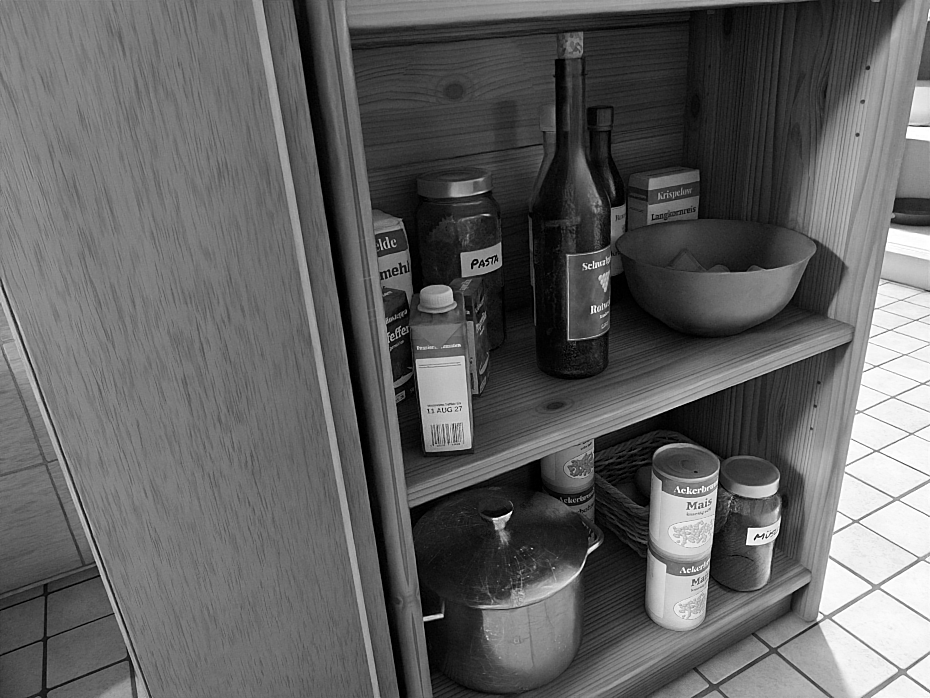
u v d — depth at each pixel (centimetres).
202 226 39.3
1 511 106.9
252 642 50.4
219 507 45.6
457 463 58.0
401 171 75.3
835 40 71.4
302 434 46.7
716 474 77.0
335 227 45.8
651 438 108.0
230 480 45.3
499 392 68.9
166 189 37.8
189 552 45.7
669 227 86.8
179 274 39.6
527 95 79.5
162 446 42.4
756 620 93.7
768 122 80.7
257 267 41.6
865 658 89.9
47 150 34.6
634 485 103.6
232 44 37.0
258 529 47.6
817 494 88.0
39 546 111.3
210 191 38.9
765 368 72.3
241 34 37.1
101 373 39.4
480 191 70.4
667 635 84.1
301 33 41.9
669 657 82.1
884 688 85.8
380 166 74.0
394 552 55.8
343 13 40.4
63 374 38.4
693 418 104.8
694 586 81.9
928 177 233.0
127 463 41.8
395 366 66.2
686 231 87.1
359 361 49.1
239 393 43.7
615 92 85.1
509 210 83.5
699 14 85.3
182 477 43.7
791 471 90.8
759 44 79.1
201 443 43.6
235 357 42.8
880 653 90.5
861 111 70.9
